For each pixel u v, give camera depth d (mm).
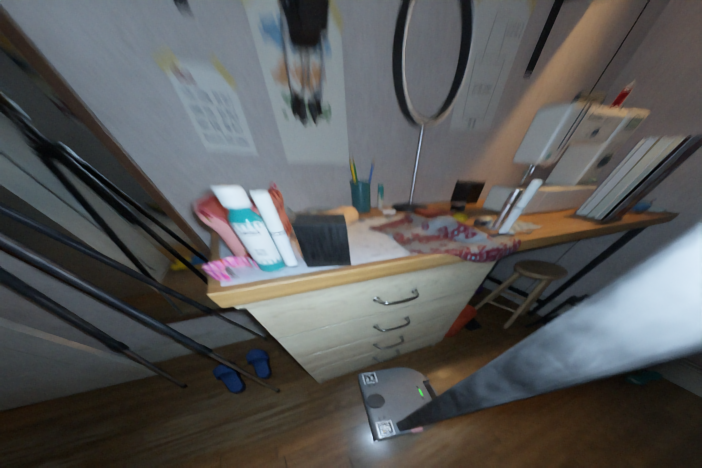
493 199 703
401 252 416
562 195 674
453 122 648
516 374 118
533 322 1294
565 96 715
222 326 1009
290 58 436
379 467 689
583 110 483
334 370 814
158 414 820
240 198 244
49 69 343
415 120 516
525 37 549
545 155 550
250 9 375
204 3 356
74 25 332
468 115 648
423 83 548
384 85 523
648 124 720
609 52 653
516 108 687
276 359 1043
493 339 1171
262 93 461
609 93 758
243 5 370
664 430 791
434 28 476
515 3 491
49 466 682
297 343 539
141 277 529
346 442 747
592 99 541
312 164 604
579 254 1046
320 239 310
